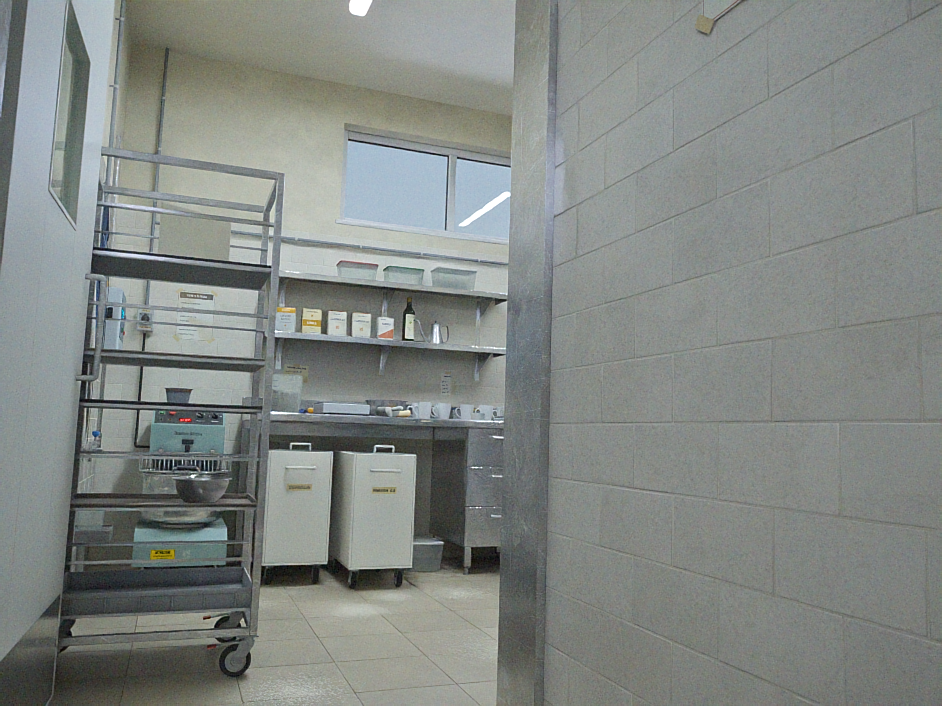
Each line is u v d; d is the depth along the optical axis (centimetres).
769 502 93.2
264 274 270.2
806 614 86.7
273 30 443.9
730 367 101.6
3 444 149.0
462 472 450.0
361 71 490.7
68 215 195.3
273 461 394.1
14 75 142.7
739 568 97.3
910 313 76.9
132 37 457.1
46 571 200.5
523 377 157.6
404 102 523.3
